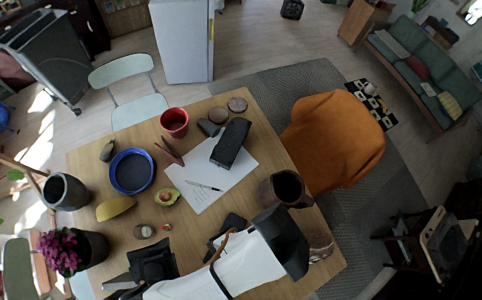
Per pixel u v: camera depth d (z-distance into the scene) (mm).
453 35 2113
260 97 1801
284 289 521
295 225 274
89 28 1597
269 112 1733
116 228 561
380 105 1424
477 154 1887
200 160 702
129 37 2108
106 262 503
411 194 1482
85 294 622
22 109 1518
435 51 1637
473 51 1801
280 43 2252
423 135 1869
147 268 311
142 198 619
